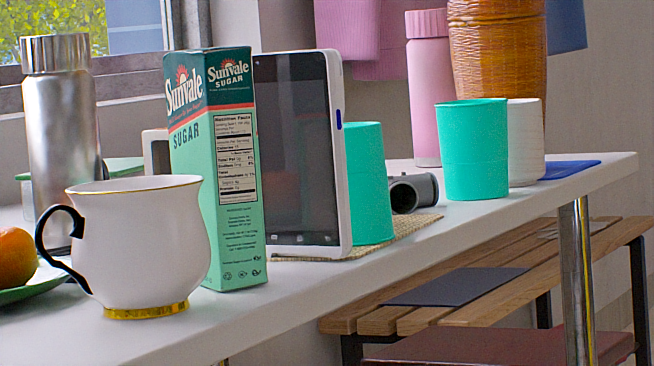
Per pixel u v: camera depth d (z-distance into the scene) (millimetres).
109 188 1064
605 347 2152
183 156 1117
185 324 979
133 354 897
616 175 1806
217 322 977
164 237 991
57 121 1368
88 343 940
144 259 985
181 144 1119
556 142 3829
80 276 997
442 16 1866
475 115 1506
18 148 1893
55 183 1374
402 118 2966
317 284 1099
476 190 1517
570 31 3410
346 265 1171
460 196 1524
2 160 1864
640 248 3465
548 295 3592
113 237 987
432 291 2754
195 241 1008
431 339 2296
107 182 1065
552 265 2948
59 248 1363
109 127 2072
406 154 2979
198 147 1090
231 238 1083
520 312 3554
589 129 4088
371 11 2462
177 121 1124
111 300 1002
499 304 2598
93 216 995
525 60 1686
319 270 1156
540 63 1702
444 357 2167
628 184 4424
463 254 3170
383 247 1250
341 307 2703
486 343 2239
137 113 2135
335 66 1173
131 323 996
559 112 3857
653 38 4729
